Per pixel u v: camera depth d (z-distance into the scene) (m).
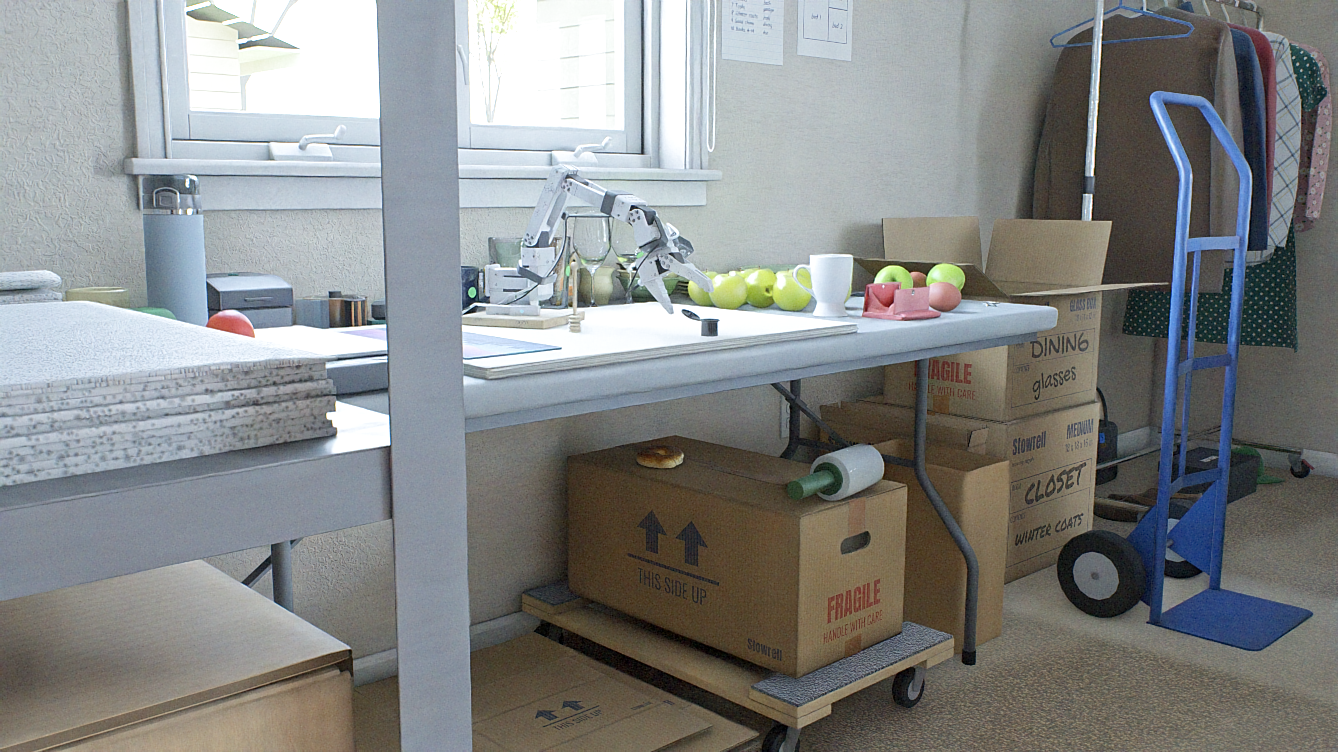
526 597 2.480
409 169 0.447
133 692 0.438
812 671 2.074
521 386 1.511
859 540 2.194
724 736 1.957
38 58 1.778
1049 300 2.971
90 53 1.827
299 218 2.092
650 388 1.675
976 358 2.927
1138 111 3.452
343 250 2.157
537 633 2.407
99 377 0.406
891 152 3.246
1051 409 3.043
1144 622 2.711
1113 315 4.255
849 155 3.123
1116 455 4.006
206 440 0.438
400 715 0.473
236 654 0.473
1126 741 2.124
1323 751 2.089
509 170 2.333
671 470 2.316
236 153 2.087
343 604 2.241
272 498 0.427
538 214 1.917
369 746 1.896
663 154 2.763
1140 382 4.468
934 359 3.017
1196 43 3.307
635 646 2.255
